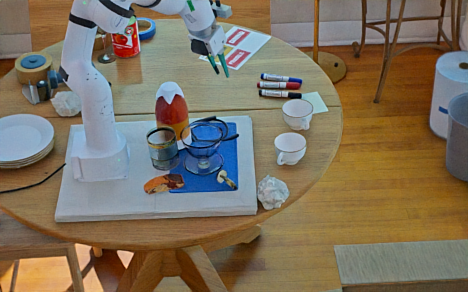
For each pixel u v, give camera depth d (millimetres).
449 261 2143
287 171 2422
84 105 2275
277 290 3111
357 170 3590
